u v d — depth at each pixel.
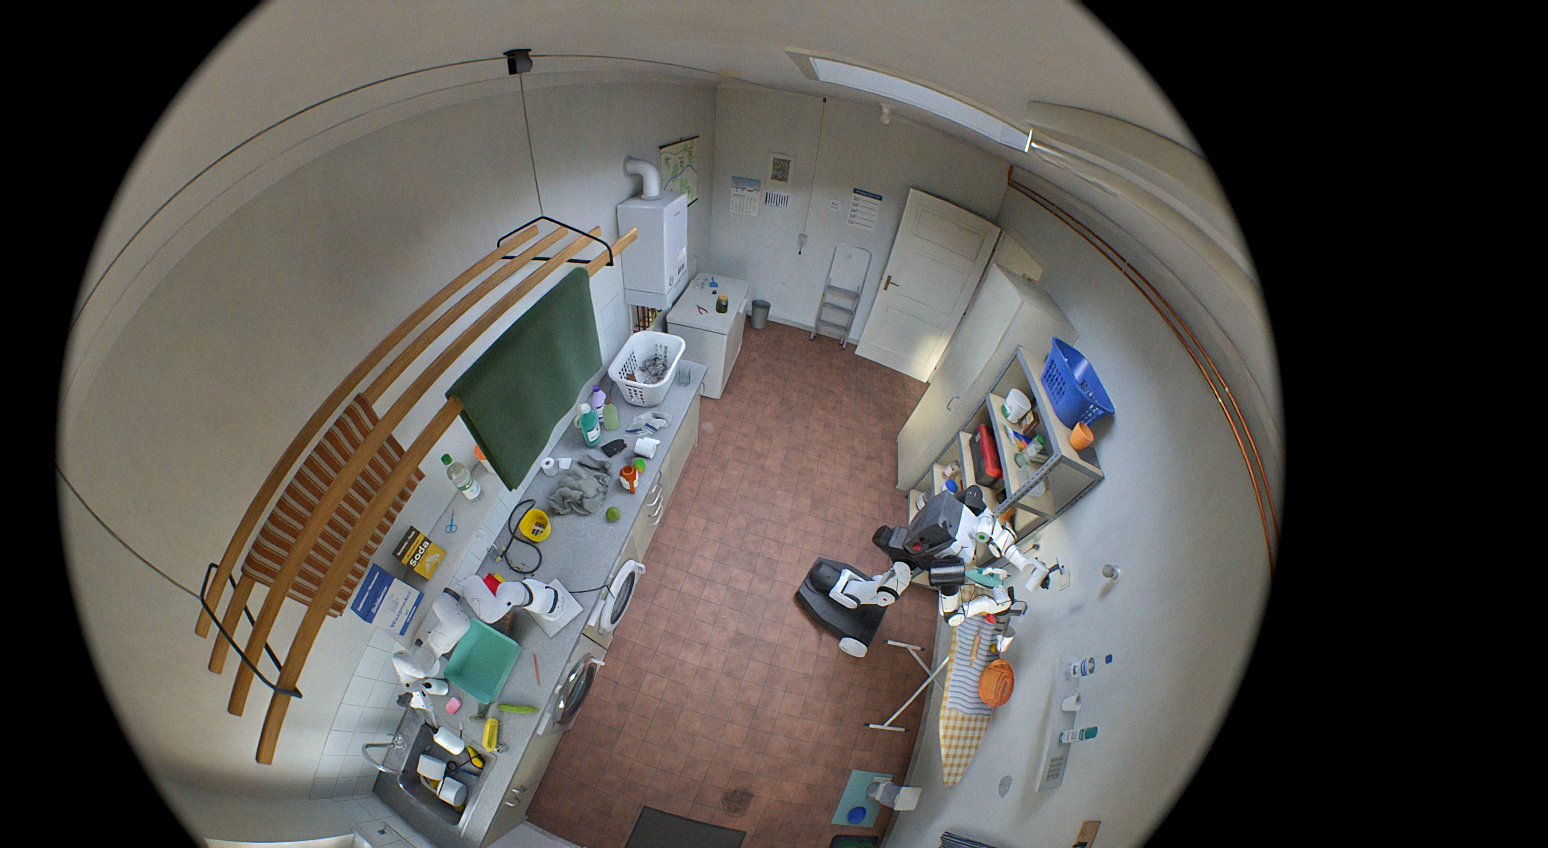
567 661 1.454
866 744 1.790
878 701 1.962
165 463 0.270
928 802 1.219
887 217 2.806
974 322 1.940
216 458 0.429
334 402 0.543
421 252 0.892
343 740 0.818
